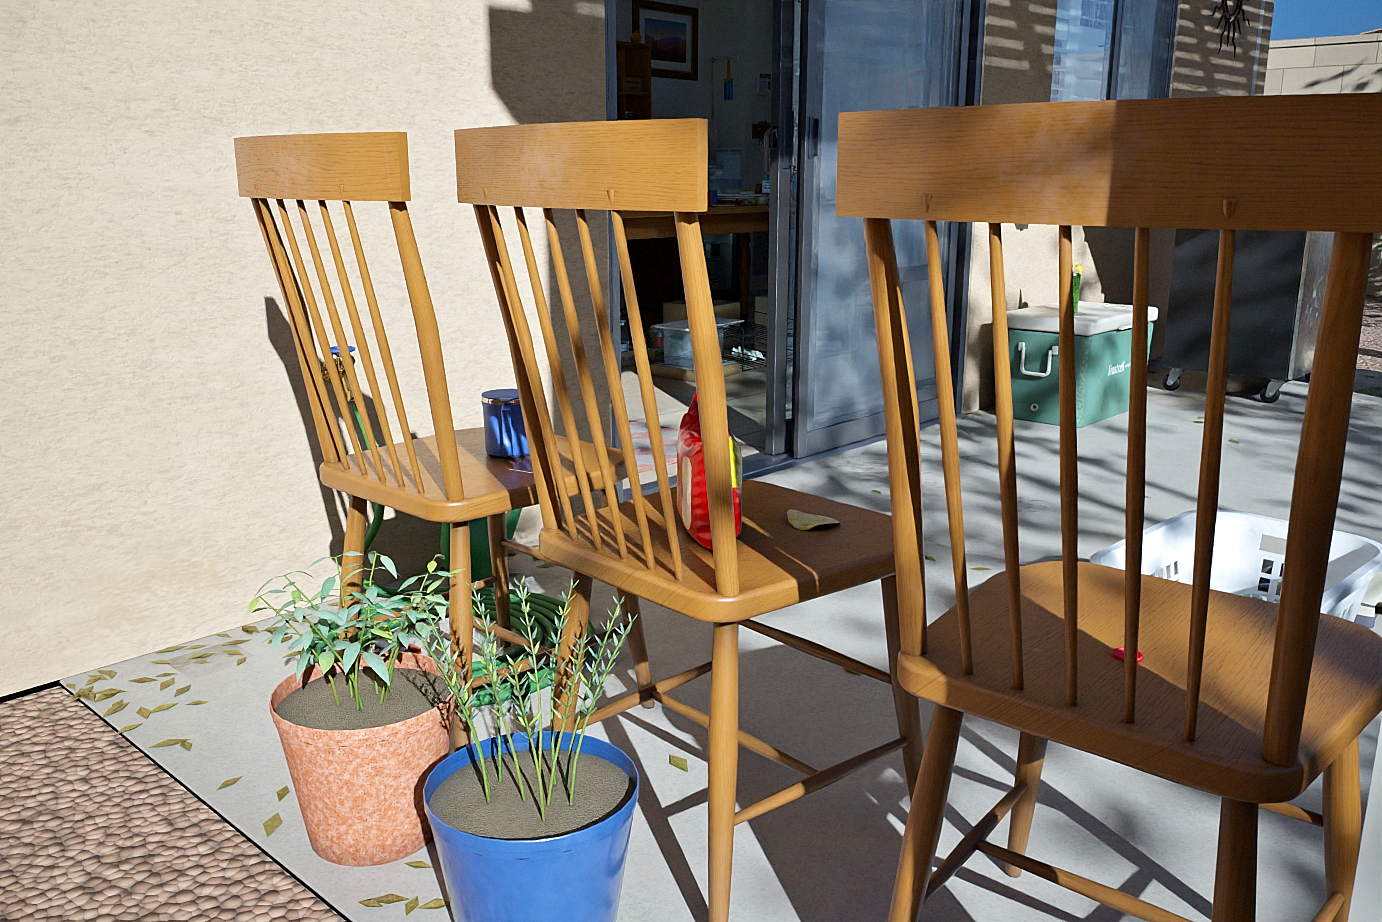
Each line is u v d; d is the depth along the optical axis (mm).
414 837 1566
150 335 2129
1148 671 1083
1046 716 1013
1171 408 4484
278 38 2208
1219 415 822
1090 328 4022
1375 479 3459
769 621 2383
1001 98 4189
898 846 1592
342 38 2303
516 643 1900
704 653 2226
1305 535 838
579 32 2733
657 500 1643
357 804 1506
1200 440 3957
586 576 1526
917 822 1161
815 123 3451
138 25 2022
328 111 2308
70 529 2085
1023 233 4483
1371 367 5469
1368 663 1099
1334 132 724
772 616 2409
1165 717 992
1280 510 3148
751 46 7598
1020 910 1454
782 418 3734
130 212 2066
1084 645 1142
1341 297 761
